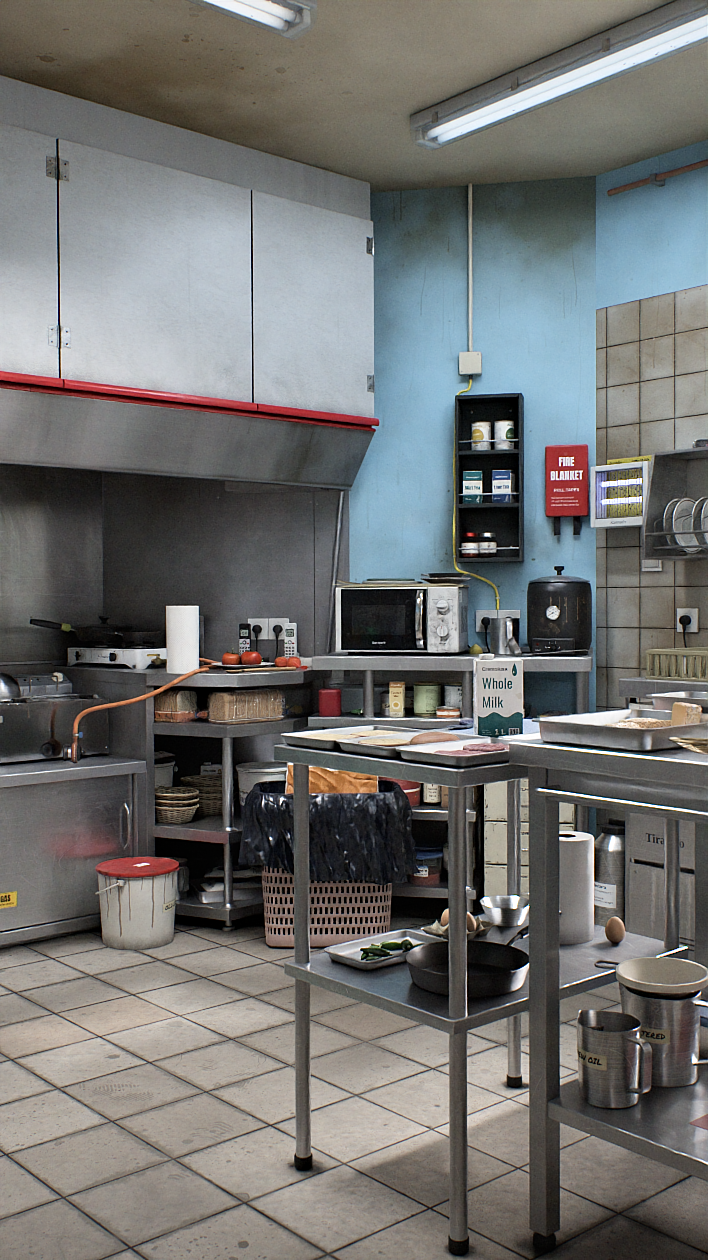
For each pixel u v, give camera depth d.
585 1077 2.170
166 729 4.434
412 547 4.854
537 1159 2.194
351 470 4.773
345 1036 3.288
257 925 4.428
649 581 4.526
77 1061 3.117
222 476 4.419
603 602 4.685
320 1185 2.446
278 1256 2.181
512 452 4.650
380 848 4.056
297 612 4.958
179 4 3.324
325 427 4.583
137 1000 3.595
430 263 4.815
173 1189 2.433
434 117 3.993
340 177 4.639
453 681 4.829
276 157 4.442
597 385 4.688
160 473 4.255
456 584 4.497
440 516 4.828
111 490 5.112
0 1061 3.120
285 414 4.428
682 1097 2.195
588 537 4.712
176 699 4.452
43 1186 2.448
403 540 4.861
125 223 4.021
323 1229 2.274
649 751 2.026
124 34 3.498
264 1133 2.688
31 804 4.189
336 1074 3.023
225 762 4.347
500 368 4.767
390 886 4.143
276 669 4.505
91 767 4.304
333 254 4.596
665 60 3.683
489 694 2.516
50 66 3.703
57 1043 3.246
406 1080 2.982
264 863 4.049
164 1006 3.541
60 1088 2.944
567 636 4.467
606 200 4.641
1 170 3.740
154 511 5.075
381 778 4.557
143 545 5.088
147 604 5.090
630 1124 2.082
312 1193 2.413
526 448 4.753
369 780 4.181
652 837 3.816
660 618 4.493
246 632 4.896
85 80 3.803
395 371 4.853
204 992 3.666
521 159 4.500
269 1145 2.628
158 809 4.496
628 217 4.567
